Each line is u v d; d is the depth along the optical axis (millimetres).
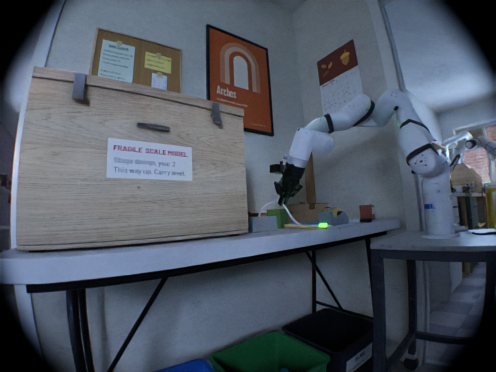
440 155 750
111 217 491
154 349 951
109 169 500
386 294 1161
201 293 1108
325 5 1517
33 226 404
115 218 496
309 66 1649
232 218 665
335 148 1462
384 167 1203
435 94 3165
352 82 1359
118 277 467
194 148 625
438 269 1722
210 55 1291
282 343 976
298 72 1726
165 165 574
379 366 708
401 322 1082
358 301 1293
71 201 450
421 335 936
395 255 710
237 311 1202
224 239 594
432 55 2269
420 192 1078
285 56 1669
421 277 1014
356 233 858
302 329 1103
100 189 485
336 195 1449
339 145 1438
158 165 564
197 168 622
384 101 880
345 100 1401
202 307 1101
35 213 409
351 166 1367
